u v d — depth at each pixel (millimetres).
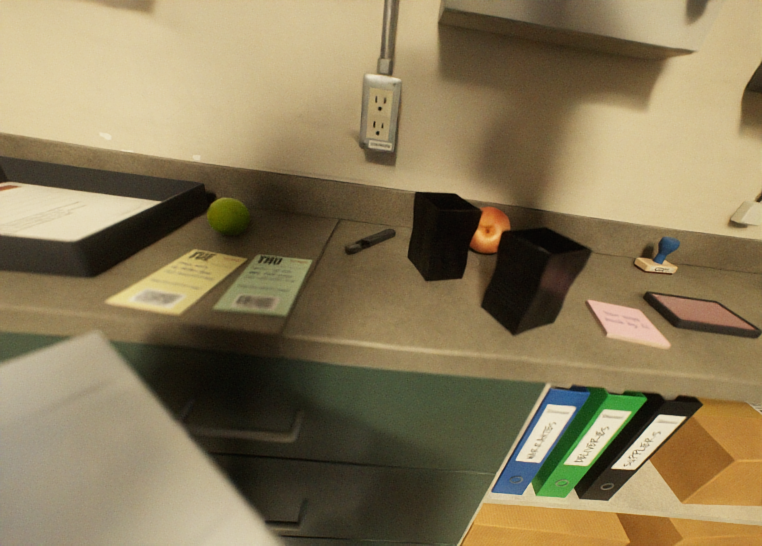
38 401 193
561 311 415
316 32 456
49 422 183
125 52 470
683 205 591
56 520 147
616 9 380
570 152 542
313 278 400
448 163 552
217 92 495
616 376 337
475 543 720
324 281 398
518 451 507
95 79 487
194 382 350
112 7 444
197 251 413
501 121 517
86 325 298
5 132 527
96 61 476
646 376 337
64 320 295
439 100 501
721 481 569
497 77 485
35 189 492
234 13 445
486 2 376
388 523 535
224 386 354
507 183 570
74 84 491
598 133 526
